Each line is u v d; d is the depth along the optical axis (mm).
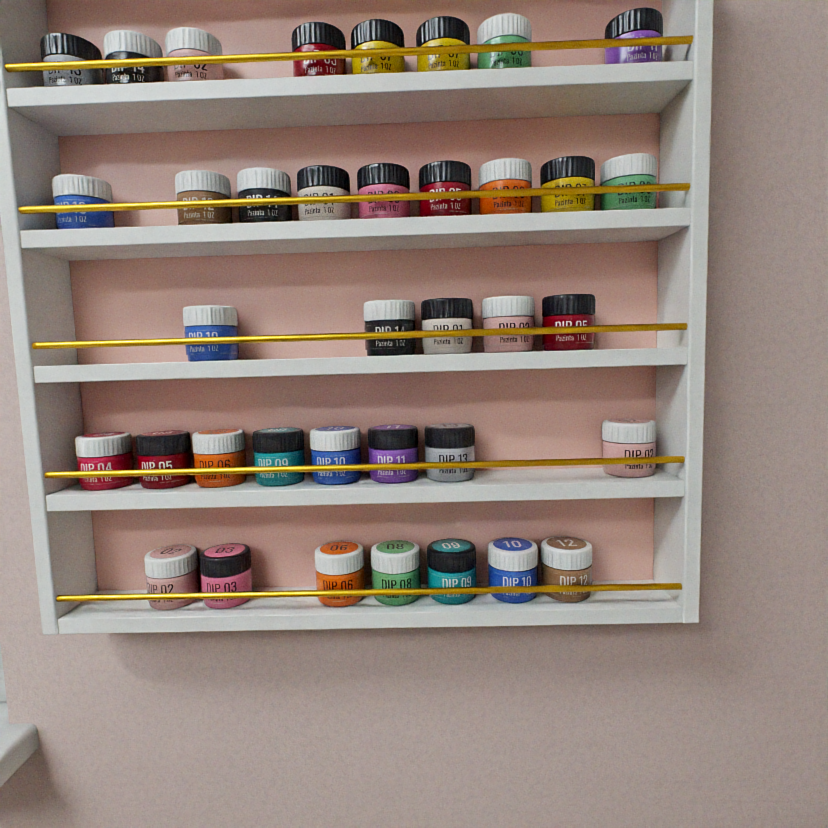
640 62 439
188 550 510
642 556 528
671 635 545
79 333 517
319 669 556
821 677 546
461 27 443
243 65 491
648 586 471
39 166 475
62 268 502
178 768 569
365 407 519
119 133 497
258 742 565
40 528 473
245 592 480
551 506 525
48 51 447
